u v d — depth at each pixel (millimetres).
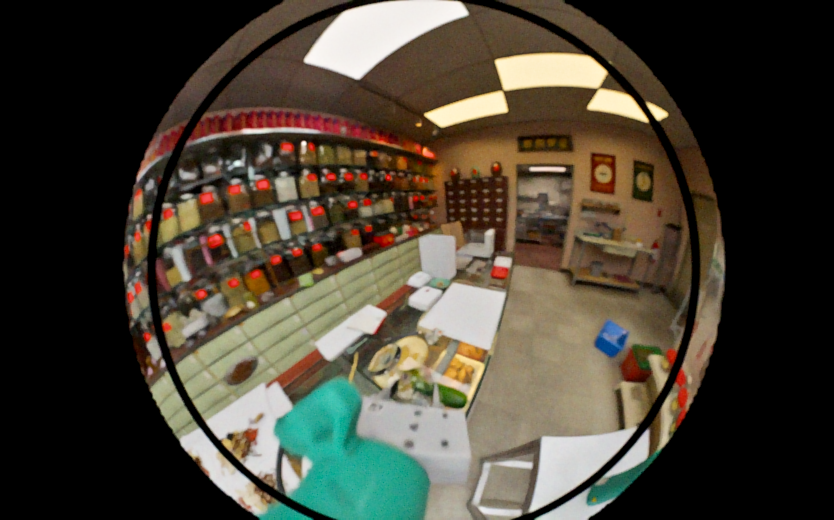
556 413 669
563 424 575
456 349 489
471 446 643
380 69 821
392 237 2087
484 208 2695
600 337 967
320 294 1323
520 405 825
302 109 1046
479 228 2774
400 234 2217
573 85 651
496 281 1110
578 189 1815
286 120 823
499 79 955
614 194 1438
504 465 430
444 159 2955
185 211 368
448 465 61
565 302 1746
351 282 1617
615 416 390
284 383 339
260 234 973
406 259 2379
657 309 903
